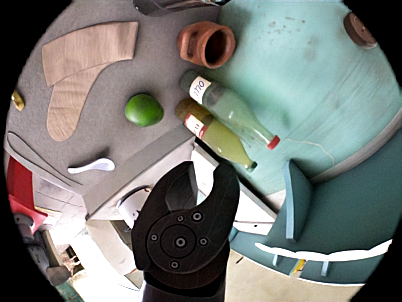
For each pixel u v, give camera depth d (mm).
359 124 83
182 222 67
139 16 67
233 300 595
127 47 101
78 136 130
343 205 105
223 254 56
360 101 62
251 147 354
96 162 198
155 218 69
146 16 74
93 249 975
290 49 120
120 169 362
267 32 122
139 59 139
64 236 590
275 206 425
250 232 871
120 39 81
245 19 122
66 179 133
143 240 53
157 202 81
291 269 260
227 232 60
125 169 367
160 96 251
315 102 149
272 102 224
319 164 204
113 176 341
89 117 134
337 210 113
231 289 813
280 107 217
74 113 99
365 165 82
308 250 112
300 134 214
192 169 141
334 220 106
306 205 205
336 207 121
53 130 70
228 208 74
